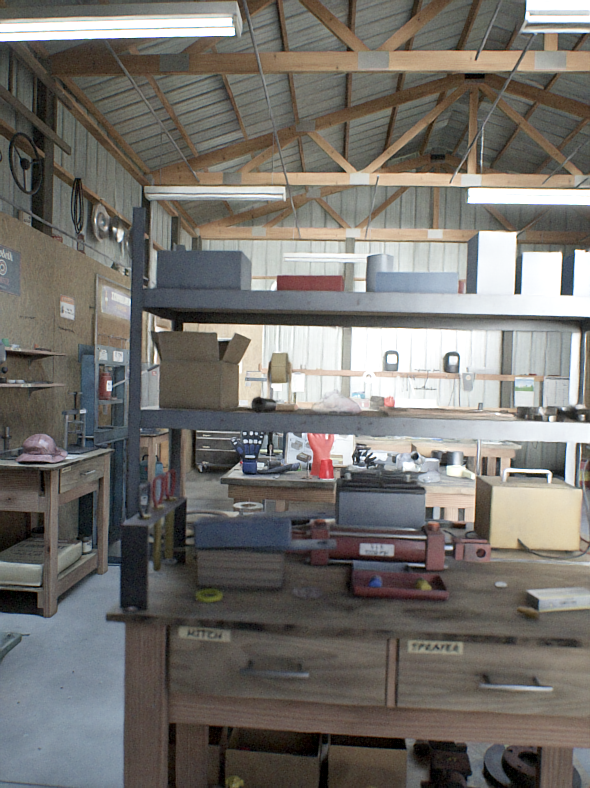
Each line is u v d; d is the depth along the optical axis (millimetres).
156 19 2559
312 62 4092
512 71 3977
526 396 8574
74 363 4716
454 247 8726
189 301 1680
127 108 5341
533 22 2453
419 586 1323
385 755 1713
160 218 7293
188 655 1201
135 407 1698
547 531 1704
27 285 3955
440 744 1909
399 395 8851
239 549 1364
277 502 5717
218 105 5761
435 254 8748
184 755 1660
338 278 1709
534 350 8689
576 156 7552
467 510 3160
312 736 1932
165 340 1762
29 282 3980
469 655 1160
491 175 6334
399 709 1215
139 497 1223
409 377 8670
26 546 3652
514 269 1659
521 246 8656
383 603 1281
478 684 1160
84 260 4837
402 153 8582
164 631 1208
